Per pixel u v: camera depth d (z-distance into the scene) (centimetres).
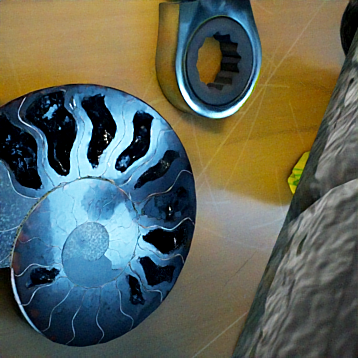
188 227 27.7
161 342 30.2
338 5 32.1
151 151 25.9
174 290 30.0
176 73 26.1
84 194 24.6
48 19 24.2
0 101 23.8
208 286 31.1
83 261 25.2
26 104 22.7
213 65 28.7
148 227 26.5
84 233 25.0
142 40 26.5
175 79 26.2
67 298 25.1
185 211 27.4
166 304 29.9
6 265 23.5
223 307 31.9
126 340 29.1
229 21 27.0
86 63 25.4
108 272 25.9
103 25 25.5
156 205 26.5
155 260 27.1
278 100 31.2
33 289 24.2
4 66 23.6
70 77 25.1
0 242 23.2
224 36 27.6
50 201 23.9
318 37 31.8
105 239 25.5
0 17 23.2
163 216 26.8
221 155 30.0
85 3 24.9
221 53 28.8
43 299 24.6
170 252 27.4
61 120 23.8
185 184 27.1
